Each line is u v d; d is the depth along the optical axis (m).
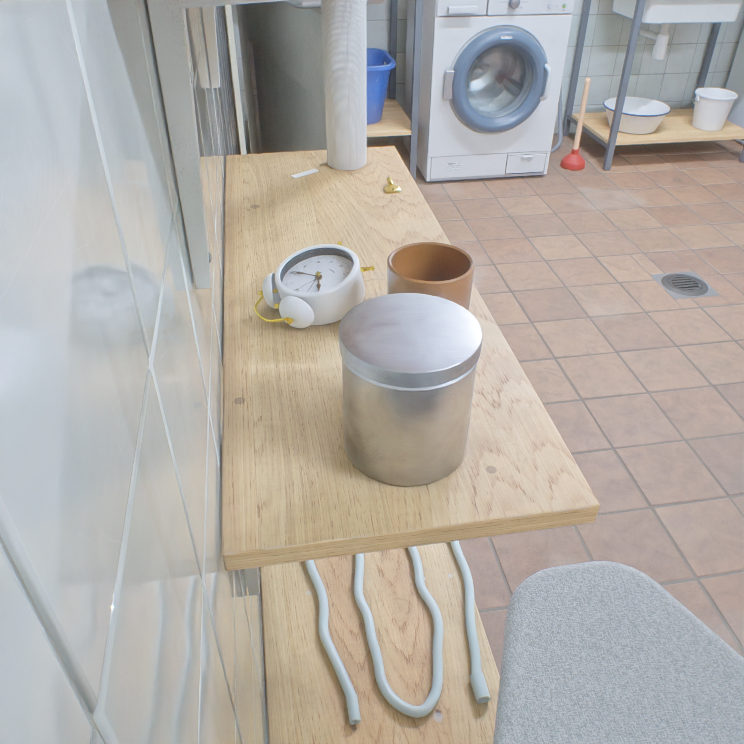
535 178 3.309
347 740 0.755
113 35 0.275
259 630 0.821
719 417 1.894
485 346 0.669
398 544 0.493
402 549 0.966
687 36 3.637
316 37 1.279
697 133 3.424
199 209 0.446
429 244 0.652
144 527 0.246
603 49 3.609
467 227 2.870
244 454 0.548
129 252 0.267
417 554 0.945
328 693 0.798
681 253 2.684
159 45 0.385
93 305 0.205
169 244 0.385
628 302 2.385
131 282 0.269
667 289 2.458
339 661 0.818
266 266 0.800
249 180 1.013
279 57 1.551
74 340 0.182
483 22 2.838
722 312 2.335
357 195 0.968
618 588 0.424
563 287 2.471
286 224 0.891
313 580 0.913
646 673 0.379
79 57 0.219
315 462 0.541
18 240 0.148
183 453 0.358
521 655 0.389
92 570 0.178
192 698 0.308
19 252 0.148
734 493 1.665
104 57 0.253
